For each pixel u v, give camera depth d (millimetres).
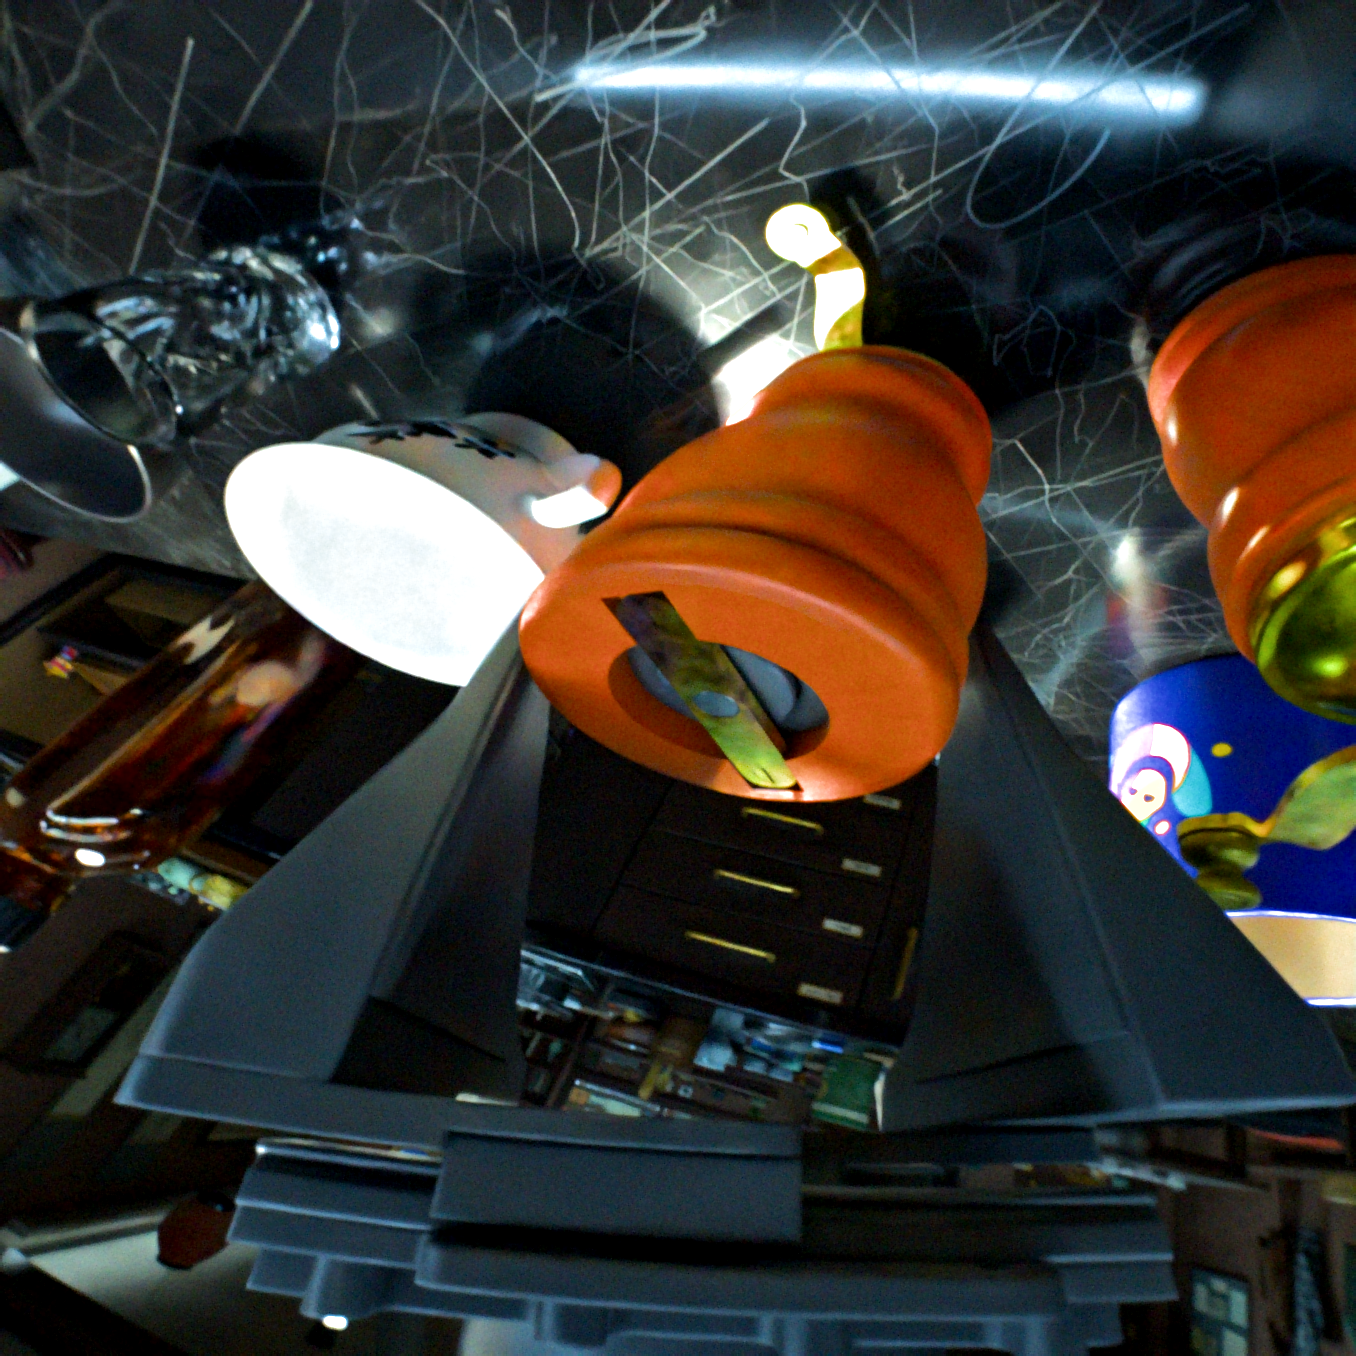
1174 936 67
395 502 222
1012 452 169
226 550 460
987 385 157
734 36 112
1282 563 77
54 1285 2036
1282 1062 57
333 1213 53
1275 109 97
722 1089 5102
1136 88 101
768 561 70
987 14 99
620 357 181
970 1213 55
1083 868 74
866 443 90
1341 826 84
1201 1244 4117
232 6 127
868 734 84
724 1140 54
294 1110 54
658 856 1290
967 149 117
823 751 90
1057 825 79
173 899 2693
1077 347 142
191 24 132
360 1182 55
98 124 158
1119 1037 62
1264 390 94
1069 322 138
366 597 227
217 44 135
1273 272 112
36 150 170
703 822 1342
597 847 1304
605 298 167
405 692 1586
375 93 137
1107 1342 51
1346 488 70
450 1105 55
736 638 78
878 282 144
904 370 118
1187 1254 4185
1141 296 129
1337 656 76
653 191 141
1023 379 152
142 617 2095
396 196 157
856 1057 1181
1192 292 125
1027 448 167
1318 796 81
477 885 90
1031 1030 77
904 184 126
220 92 144
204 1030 59
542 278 167
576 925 1191
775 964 1138
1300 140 99
